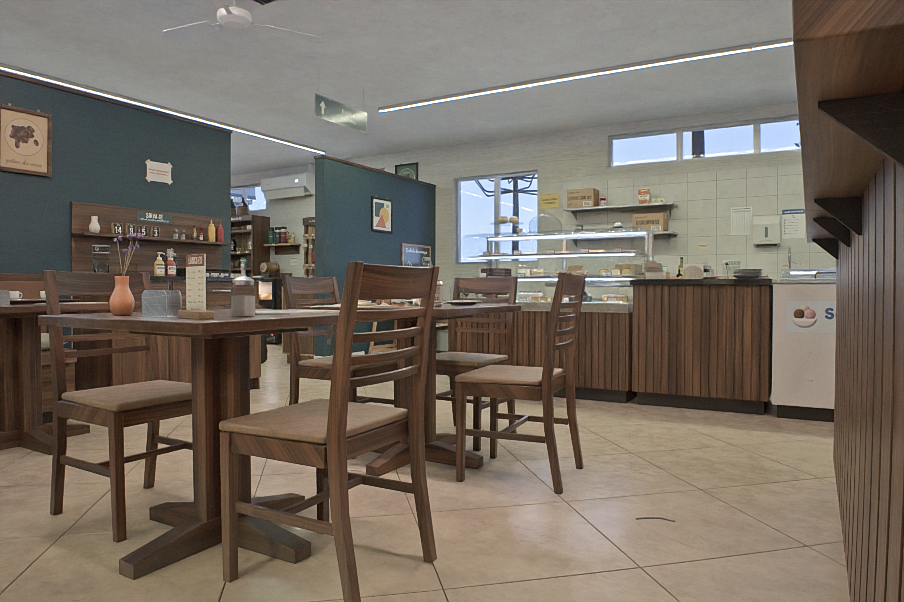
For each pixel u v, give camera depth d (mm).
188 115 6640
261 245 9759
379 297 1616
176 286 4408
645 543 2006
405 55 5040
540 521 2208
